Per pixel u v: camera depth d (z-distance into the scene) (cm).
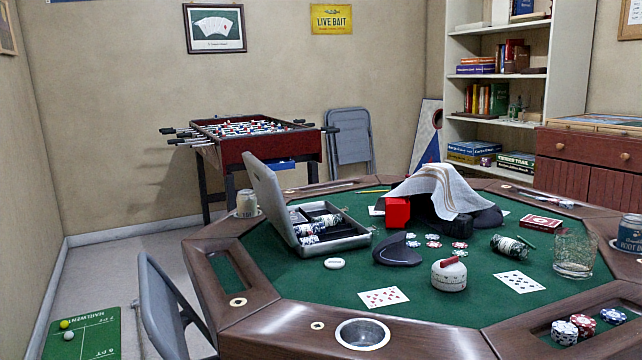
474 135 369.1
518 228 122.7
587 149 232.1
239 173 367.2
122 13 306.7
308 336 76.1
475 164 333.4
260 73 356.3
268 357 75.3
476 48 350.2
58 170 311.1
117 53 310.7
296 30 361.1
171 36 322.9
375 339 79.7
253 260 107.8
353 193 163.9
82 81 305.5
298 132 248.5
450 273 89.1
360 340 80.9
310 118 383.2
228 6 333.3
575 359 67.2
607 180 224.6
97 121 314.7
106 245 325.6
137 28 312.5
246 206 139.1
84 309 236.7
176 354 85.6
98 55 306.1
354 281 96.8
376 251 103.9
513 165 309.1
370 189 168.1
